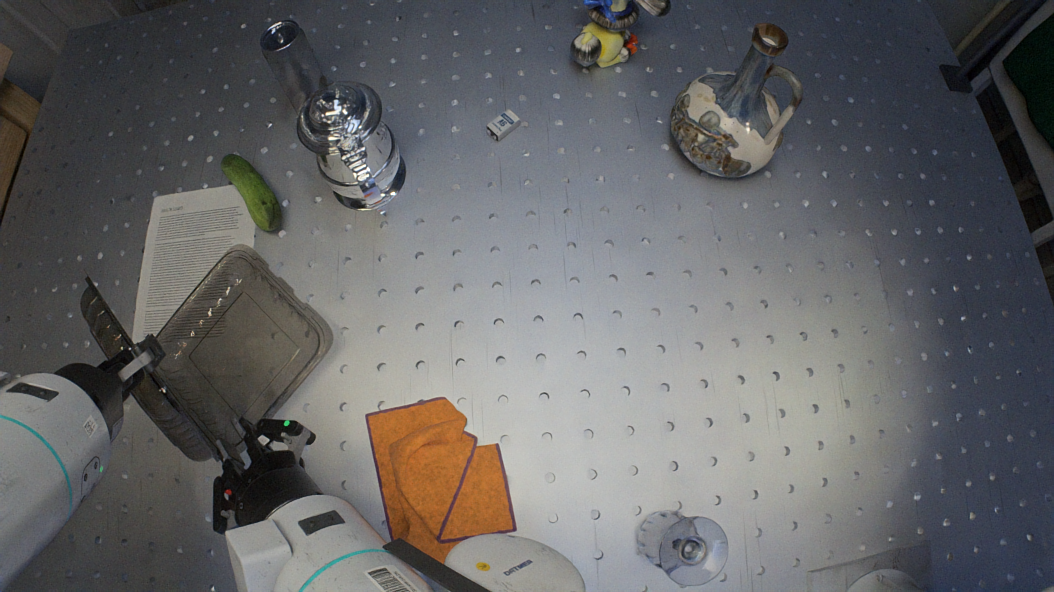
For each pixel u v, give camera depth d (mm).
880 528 654
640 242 779
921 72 901
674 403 712
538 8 915
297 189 804
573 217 790
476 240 779
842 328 743
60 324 734
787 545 652
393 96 855
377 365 724
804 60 892
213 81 875
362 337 735
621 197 801
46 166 829
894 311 751
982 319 747
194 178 813
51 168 828
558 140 829
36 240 781
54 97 882
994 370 721
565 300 753
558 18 908
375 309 747
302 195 801
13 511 221
